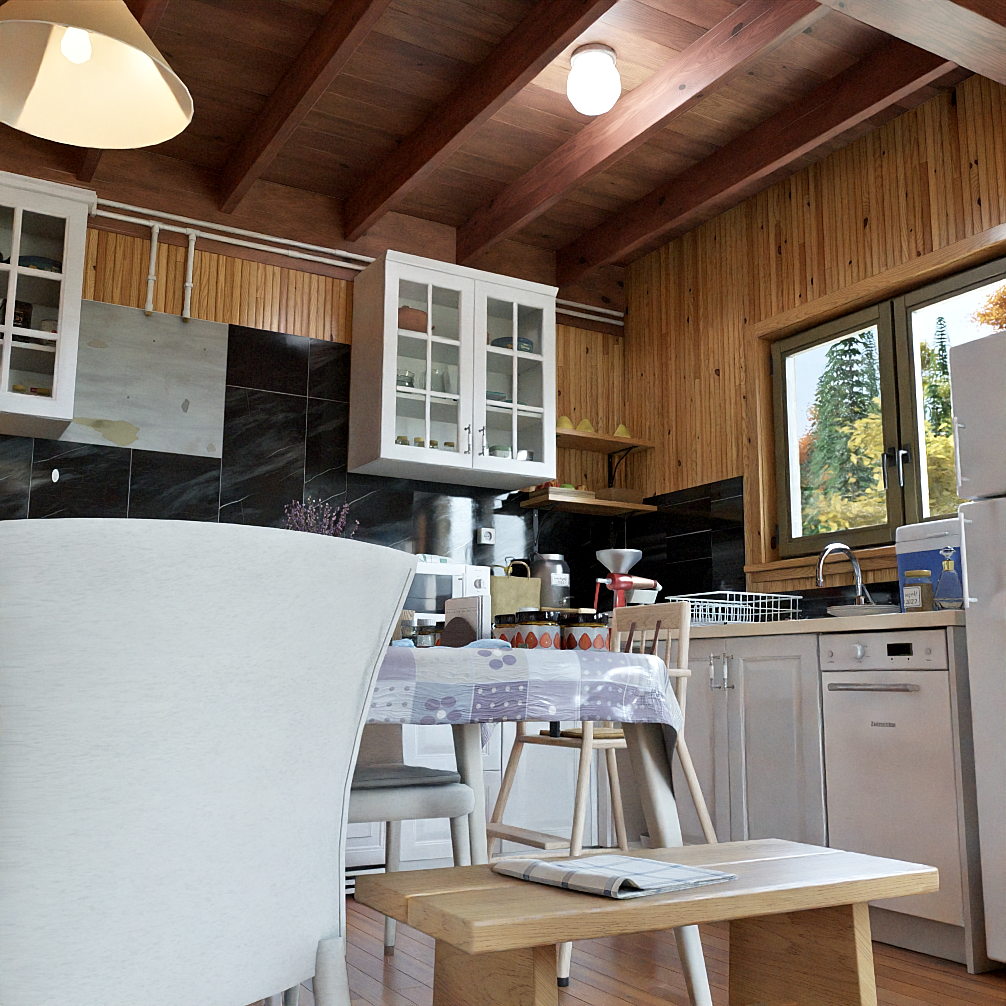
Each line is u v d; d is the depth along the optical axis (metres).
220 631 1.128
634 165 4.205
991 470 2.696
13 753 1.069
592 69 3.382
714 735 3.534
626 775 4.050
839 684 3.023
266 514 4.157
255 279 4.277
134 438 3.945
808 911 1.549
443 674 1.664
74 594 1.056
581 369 5.036
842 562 3.849
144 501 3.931
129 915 1.108
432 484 4.541
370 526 4.371
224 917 1.159
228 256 4.230
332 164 4.214
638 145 3.688
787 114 3.758
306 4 3.220
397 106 3.787
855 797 3.011
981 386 2.743
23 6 2.083
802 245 4.190
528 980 1.229
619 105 3.730
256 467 4.163
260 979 1.179
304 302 4.370
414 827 3.676
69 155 3.969
